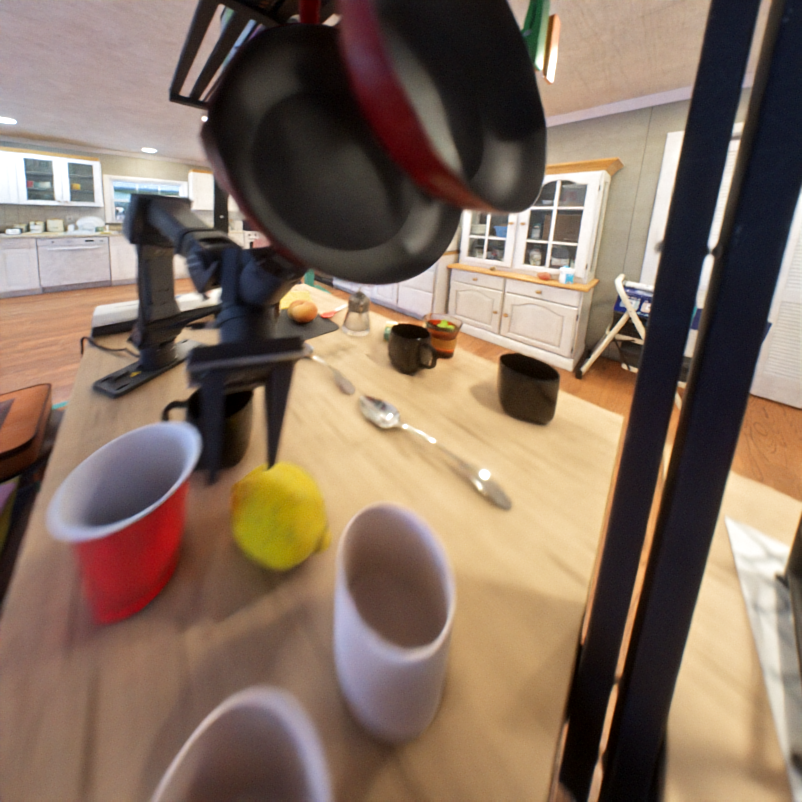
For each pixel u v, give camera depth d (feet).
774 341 4.806
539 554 0.806
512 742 0.515
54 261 9.809
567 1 3.204
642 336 4.624
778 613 0.693
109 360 1.784
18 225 10.085
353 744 0.509
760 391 4.916
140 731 0.516
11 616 0.657
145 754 0.495
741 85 0.418
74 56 4.631
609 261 6.161
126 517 0.799
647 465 0.510
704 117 0.445
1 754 0.491
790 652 0.630
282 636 0.637
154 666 0.590
